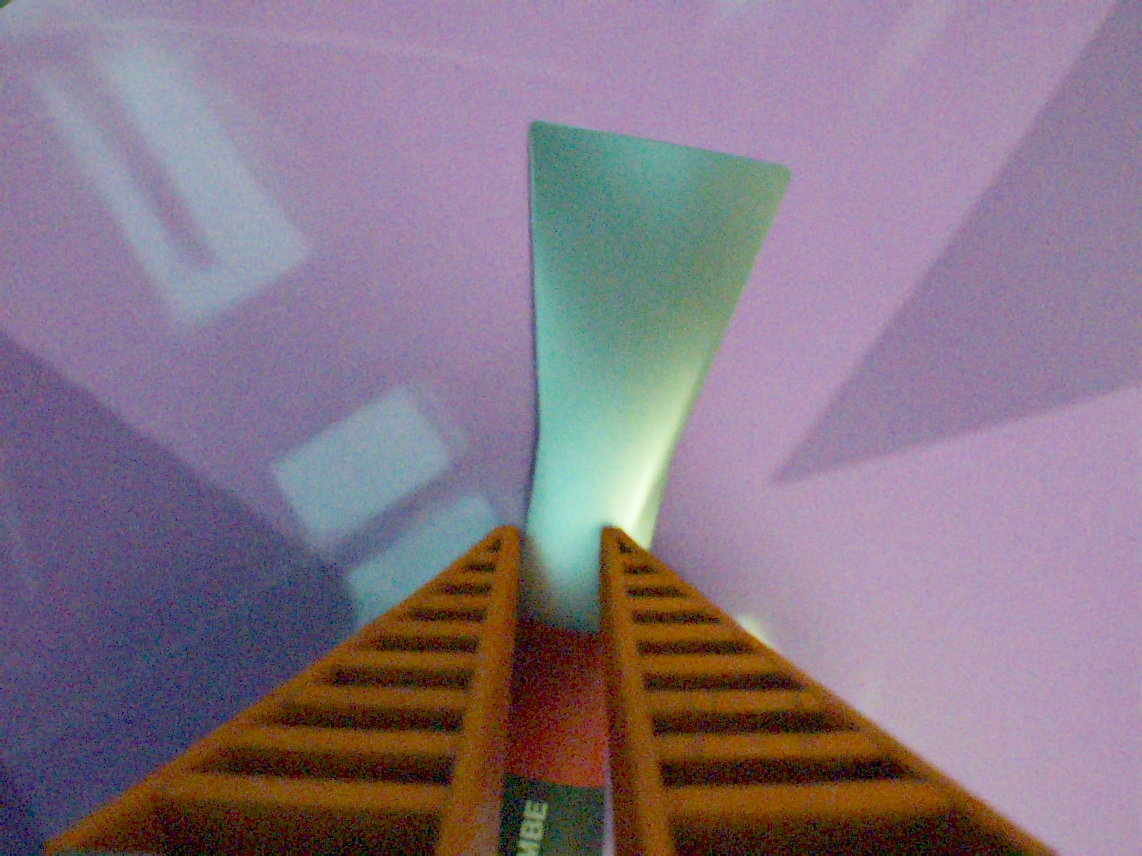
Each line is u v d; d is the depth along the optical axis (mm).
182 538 145
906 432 147
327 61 162
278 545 144
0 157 159
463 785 67
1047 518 144
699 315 147
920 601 141
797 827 66
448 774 73
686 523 144
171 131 159
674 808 65
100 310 153
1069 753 136
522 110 159
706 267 149
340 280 153
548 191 153
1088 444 146
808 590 142
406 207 156
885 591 142
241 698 139
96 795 136
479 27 163
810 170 156
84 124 160
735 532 144
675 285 148
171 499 146
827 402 148
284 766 73
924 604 141
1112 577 142
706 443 147
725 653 96
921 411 148
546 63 161
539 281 148
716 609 102
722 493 145
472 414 148
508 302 152
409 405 149
